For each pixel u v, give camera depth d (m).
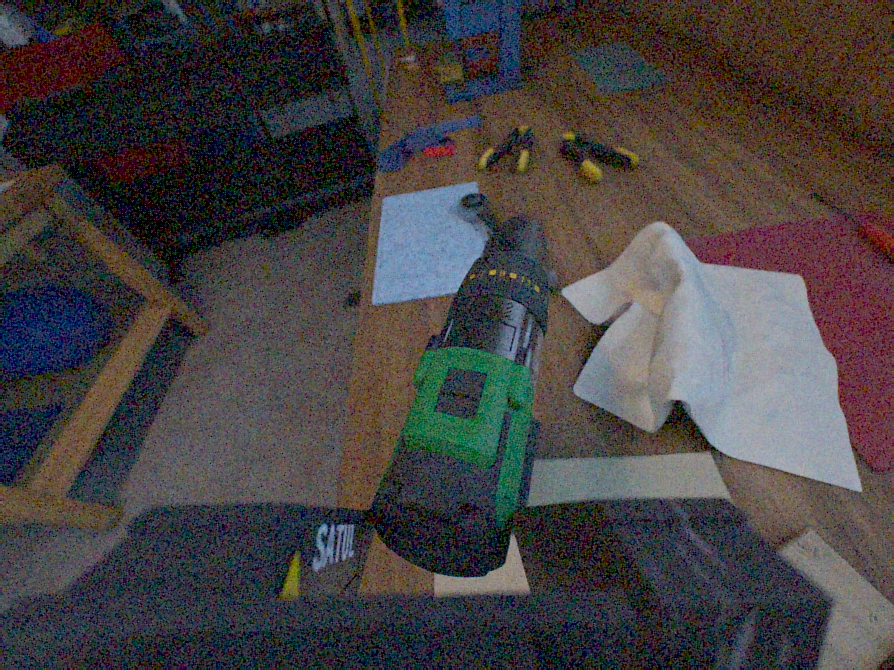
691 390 0.278
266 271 1.912
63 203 1.150
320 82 1.472
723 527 0.060
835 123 0.613
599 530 0.064
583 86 0.862
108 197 1.706
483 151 0.732
